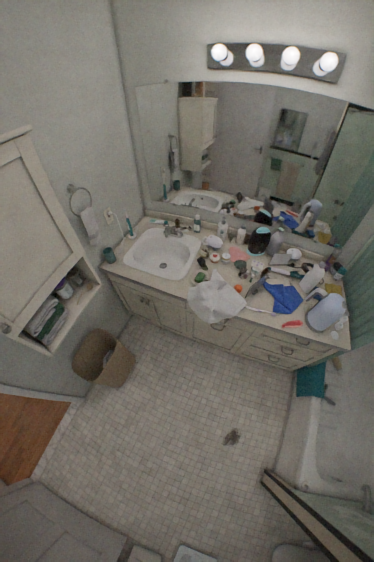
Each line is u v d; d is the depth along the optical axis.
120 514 0.787
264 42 0.450
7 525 0.435
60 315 0.750
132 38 0.560
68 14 0.350
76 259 0.698
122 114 0.888
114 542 0.611
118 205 1.208
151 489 0.925
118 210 1.227
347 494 0.578
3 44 0.265
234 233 1.346
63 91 0.524
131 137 1.049
